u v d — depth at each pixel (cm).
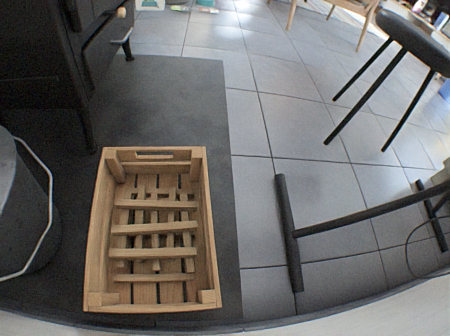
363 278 51.6
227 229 53.8
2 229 23.0
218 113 75.5
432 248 60.5
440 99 151.5
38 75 35.1
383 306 33.9
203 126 70.9
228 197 58.7
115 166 47.0
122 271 42.5
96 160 57.2
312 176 68.1
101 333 29.3
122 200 45.8
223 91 82.8
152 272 43.9
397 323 20.6
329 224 47.8
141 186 50.5
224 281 46.7
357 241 57.8
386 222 63.4
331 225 47.4
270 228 56.1
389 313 27.1
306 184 65.9
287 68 103.5
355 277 51.5
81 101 43.1
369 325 24.1
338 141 80.1
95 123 64.1
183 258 48.0
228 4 149.1
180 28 110.0
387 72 51.4
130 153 47.5
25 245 29.5
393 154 84.1
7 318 23.0
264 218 57.4
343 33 170.1
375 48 172.4
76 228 46.2
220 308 43.1
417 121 109.2
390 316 25.1
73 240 44.5
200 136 68.4
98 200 39.6
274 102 85.2
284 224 55.0
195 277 45.1
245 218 56.5
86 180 53.4
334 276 51.1
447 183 34.8
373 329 21.6
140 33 101.2
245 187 61.6
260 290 46.9
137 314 39.2
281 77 97.2
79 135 60.6
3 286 33.6
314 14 185.6
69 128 61.3
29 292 35.1
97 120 64.9
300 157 71.5
